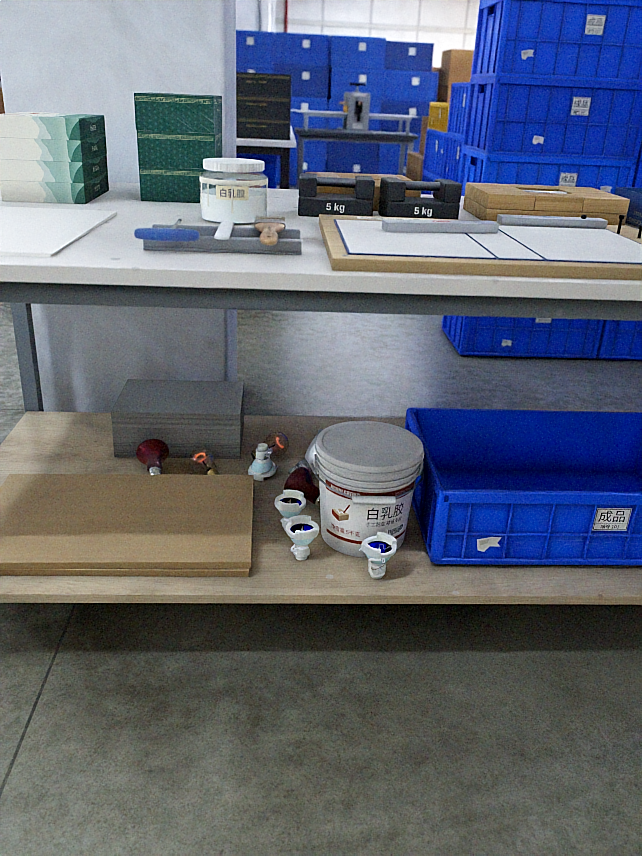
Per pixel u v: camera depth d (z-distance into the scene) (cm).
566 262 107.2
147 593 131.6
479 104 294.9
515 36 266.1
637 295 105.3
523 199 148.2
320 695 135.3
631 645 151.6
